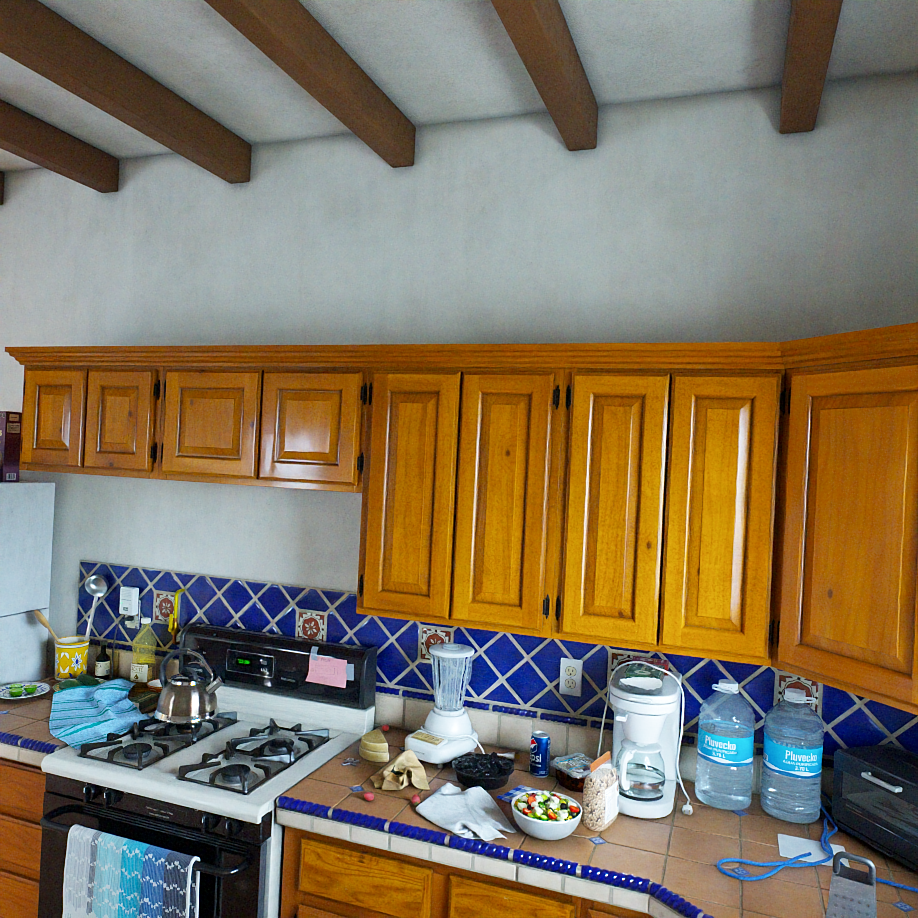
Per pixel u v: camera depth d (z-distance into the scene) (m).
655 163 2.404
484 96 2.440
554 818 1.909
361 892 2.019
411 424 2.312
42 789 2.401
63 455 2.777
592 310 2.464
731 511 1.999
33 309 3.283
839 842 1.987
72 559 3.186
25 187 3.311
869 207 2.197
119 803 2.208
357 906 2.031
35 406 2.832
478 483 2.247
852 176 2.214
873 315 2.189
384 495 2.341
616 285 2.439
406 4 1.964
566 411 2.172
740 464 1.998
